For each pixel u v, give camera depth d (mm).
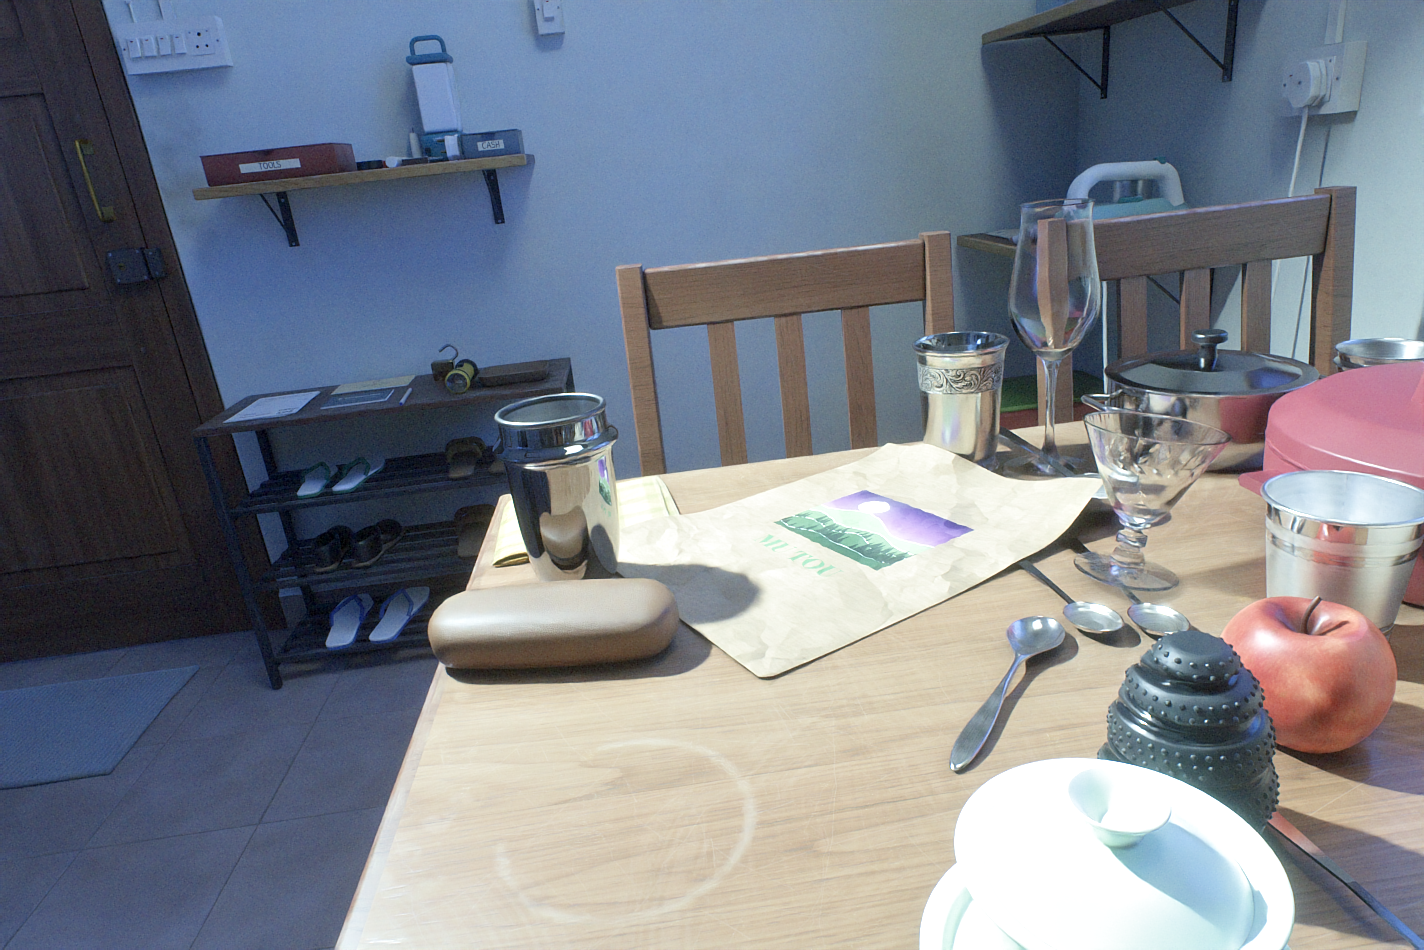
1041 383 1132
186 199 1938
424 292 2051
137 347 2034
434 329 2081
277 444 2135
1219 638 346
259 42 1852
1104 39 1905
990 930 324
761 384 2202
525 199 2005
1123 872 266
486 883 386
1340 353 843
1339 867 337
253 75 1871
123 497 2149
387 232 2000
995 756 430
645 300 1087
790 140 2018
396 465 2084
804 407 1131
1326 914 329
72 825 1634
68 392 2055
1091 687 474
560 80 1930
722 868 380
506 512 799
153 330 2025
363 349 2080
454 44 1888
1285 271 1469
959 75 2006
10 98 1854
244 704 1970
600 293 2090
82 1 1798
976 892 275
